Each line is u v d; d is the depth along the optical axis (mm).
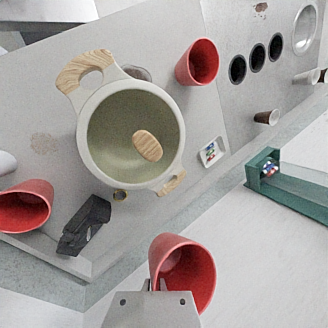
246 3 444
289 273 292
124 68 359
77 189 405
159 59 387
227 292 309
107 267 474
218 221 448
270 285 290
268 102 648
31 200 357
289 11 529
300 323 240
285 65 616
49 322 317
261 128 689
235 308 286
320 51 693
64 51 301
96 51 225
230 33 454
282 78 635
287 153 548
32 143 328
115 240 524
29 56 281
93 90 244
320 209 348
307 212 355
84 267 462
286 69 627
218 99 519
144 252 473
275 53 593
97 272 467
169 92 430
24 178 343
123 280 428
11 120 300
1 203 296
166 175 373
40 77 298
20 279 318
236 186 527
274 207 409
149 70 385
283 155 548
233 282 318
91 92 244
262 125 684
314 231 328
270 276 301
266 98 633
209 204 514
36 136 327
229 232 407
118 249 505
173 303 136
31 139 325
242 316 274
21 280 318
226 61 481
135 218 531
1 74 273
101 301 407
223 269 345
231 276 328
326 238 310
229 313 284
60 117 335
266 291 286
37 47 282
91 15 395
